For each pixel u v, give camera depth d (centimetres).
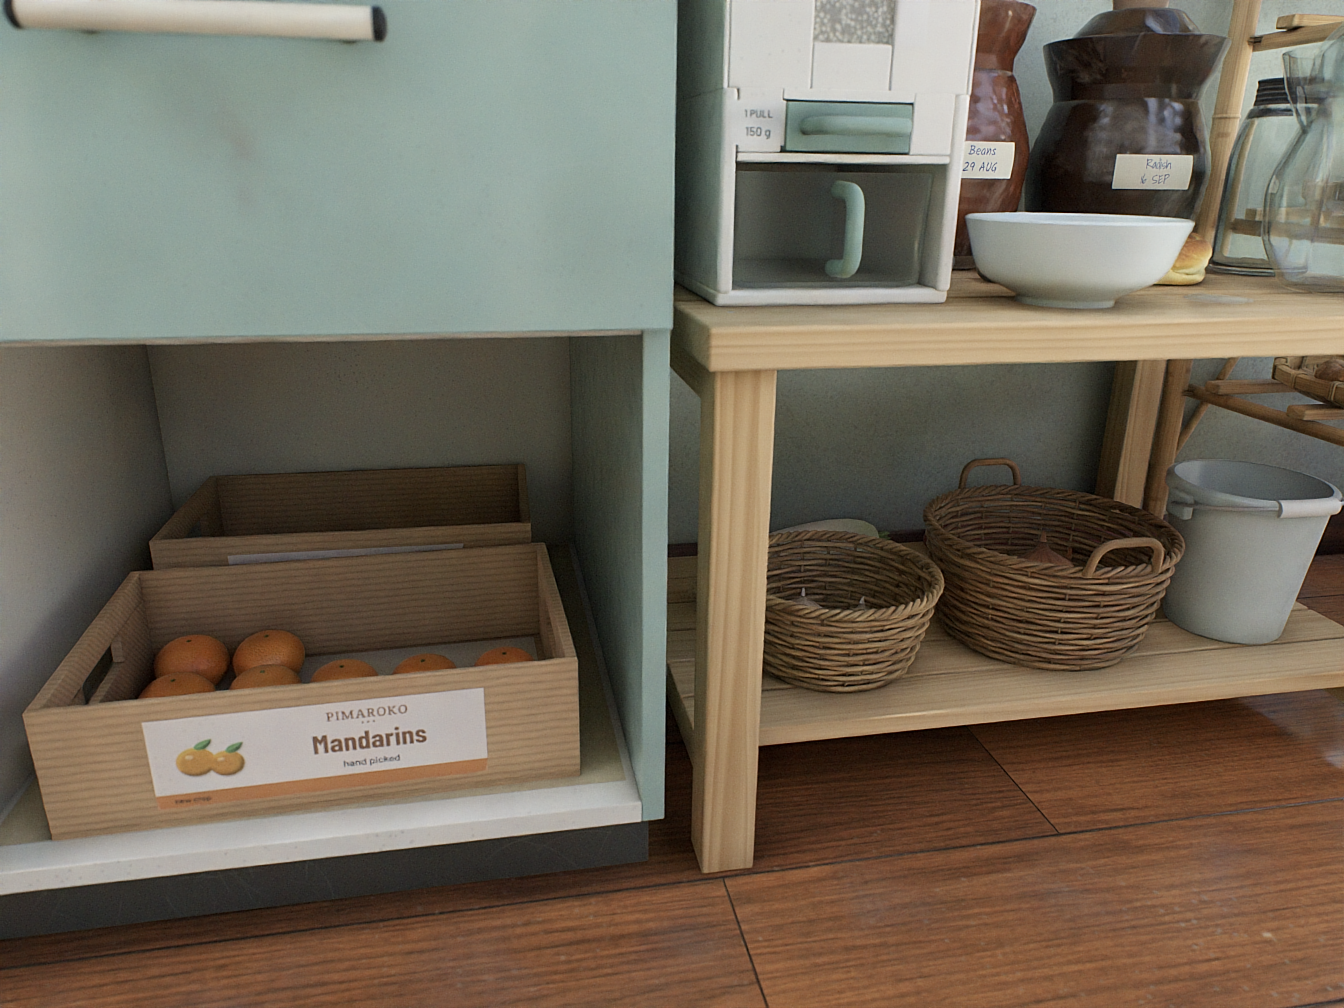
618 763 78.5
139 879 73.2
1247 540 93.6
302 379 112.0
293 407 112.8
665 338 62.4
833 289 74.6
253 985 69.0
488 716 73.3
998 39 94.0
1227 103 120.2
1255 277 99.6
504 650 85.6
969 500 107.7
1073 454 137.1
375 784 72.9
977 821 87.5
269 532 113.3
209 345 108.9
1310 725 103.5
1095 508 105.3
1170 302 79.1
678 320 73.4
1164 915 76.6
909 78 69.8
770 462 69.4
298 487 112.2
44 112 50.2
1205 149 102.7
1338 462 146.5
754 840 84.6
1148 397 129.0
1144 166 100.5
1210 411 139.1
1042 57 117.9
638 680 72.1
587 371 97.1
